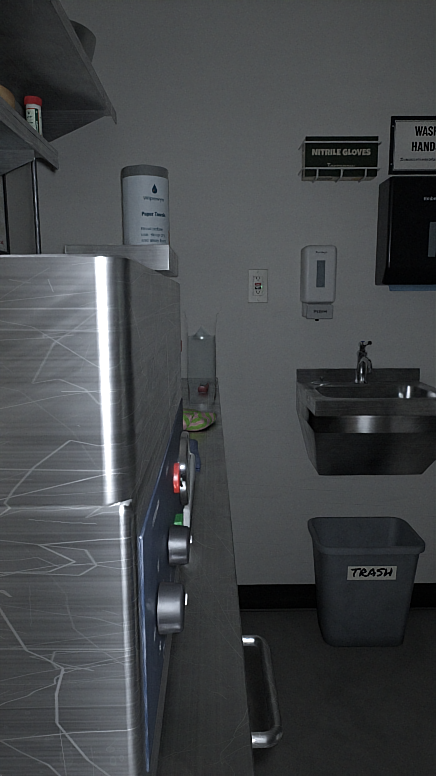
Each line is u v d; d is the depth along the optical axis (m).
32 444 0.207
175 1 1.747
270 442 1.986
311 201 1.850
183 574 0.549
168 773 0.318
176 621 0.277
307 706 1.587
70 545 0.214
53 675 0.223
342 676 1.713
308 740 1.465
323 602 1.843
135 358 0.219
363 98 1.799
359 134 1.817
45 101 1.645
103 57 1.772
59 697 0.225
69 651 0.221
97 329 0.201
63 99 1.629
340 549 1.752
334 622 1.832
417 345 1.933
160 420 0.325
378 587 1.800
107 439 0.208
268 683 0.534
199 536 0.637
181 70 1.780
